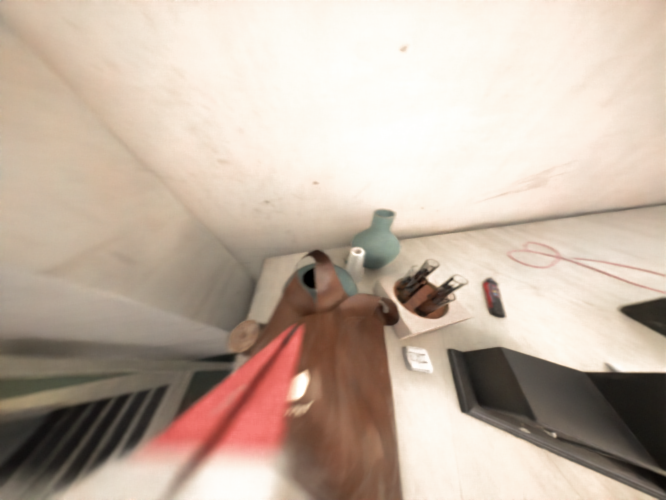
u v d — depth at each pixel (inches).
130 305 10.44
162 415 18.89
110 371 14.52
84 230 8.70
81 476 15.39
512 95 13.42
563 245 22.08
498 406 7.97
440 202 22.13
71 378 30.99
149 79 9.39
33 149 7.50
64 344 13.43
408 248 22.75
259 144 12.93
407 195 20.04
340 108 12.05
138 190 11.85
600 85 14.04
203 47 8.86
